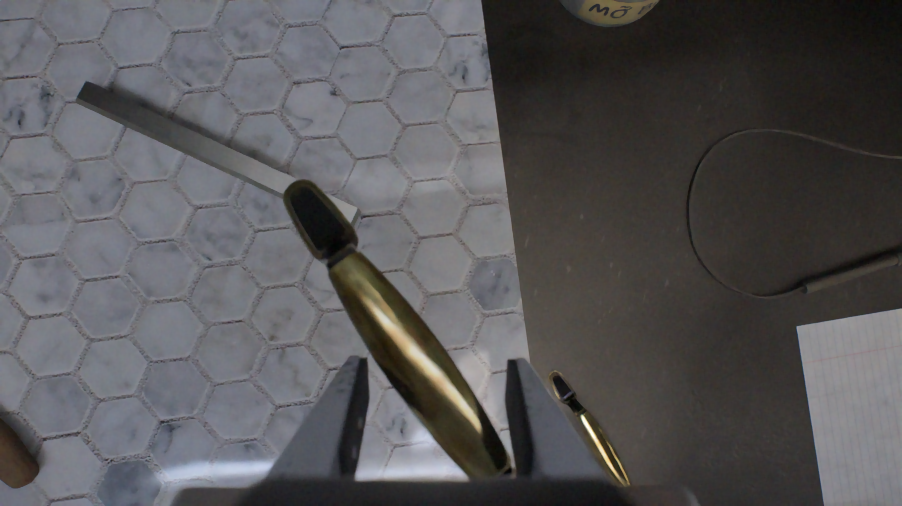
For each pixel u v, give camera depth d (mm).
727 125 440
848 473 438
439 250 414
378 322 130
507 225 420
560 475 101
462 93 420
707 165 437
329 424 113
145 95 399
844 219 446
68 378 387
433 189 416
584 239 426
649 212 432
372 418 405
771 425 434
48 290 388
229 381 397
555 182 426
